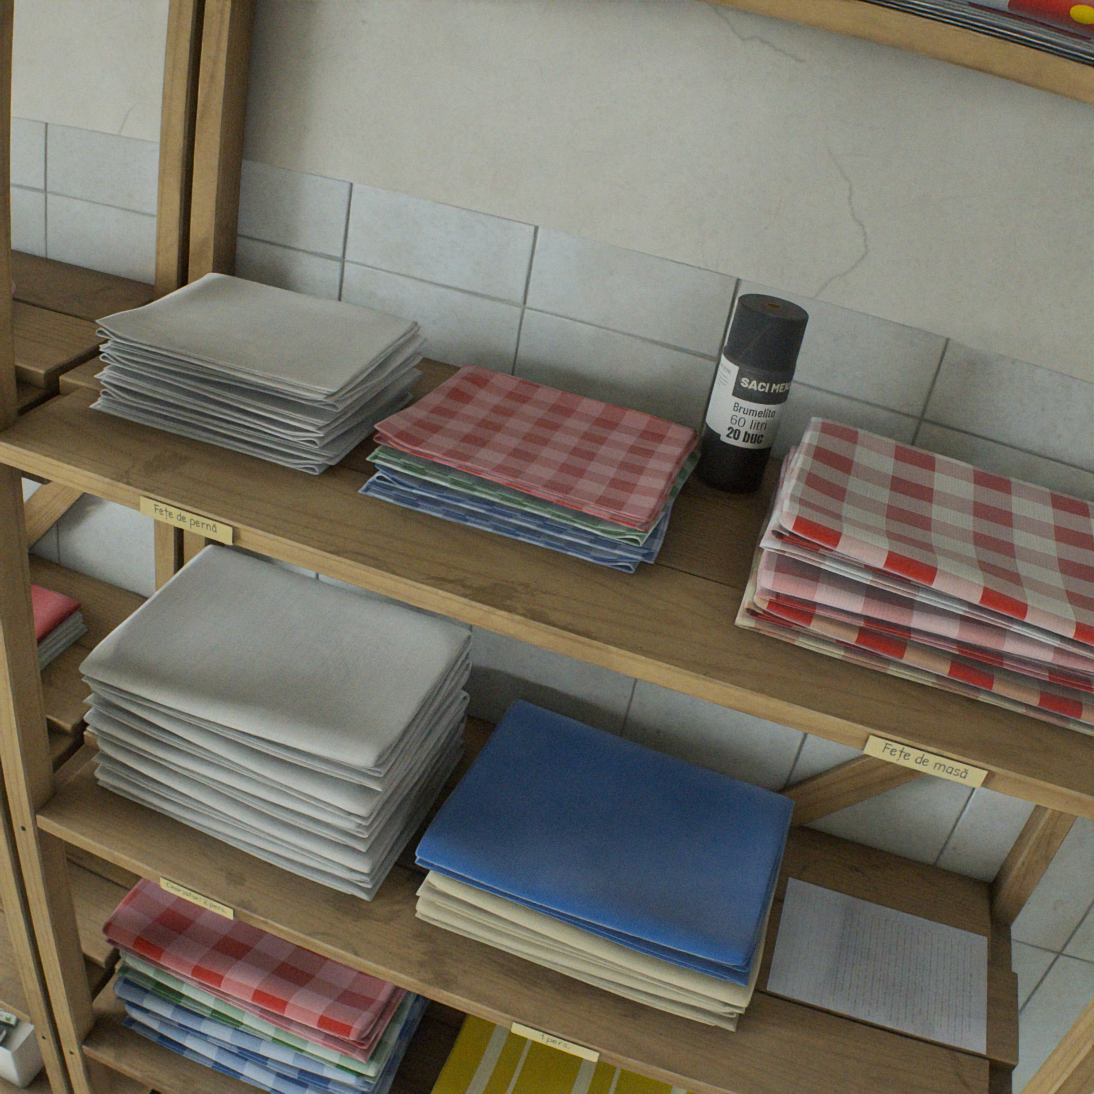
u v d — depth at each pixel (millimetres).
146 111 1130
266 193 1134
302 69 1060
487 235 1086
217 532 828
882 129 932
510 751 1170
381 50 1029
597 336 1101
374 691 1110
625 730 1311
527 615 787
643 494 876
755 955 1030
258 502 854
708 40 941
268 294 1036
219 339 931
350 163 1093
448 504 894
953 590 752
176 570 1347
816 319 1028
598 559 864
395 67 1034
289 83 1071
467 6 987
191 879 1061
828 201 975
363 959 1021
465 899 1029
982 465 1042
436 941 1056
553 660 1296
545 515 853
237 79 1053
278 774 1028
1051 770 731
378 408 967
